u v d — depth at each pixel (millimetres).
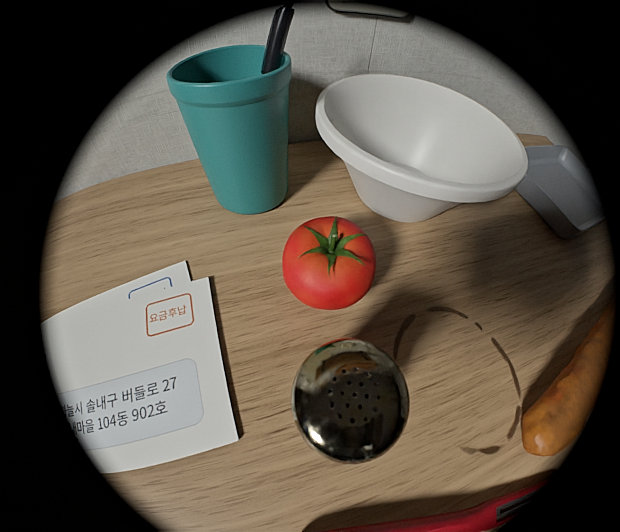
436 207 171
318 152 249
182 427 126
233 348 152
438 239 206
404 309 173
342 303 142
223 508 113
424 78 233
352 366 88
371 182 166
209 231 192
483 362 160
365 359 90
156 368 139
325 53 192
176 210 200
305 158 243
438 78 236
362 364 89
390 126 226
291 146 251
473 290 185
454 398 148
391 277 185
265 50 128
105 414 124
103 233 185
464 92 256
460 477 127
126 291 162
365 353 92
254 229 196
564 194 260
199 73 146
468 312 176
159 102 182
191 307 159
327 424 79
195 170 225
